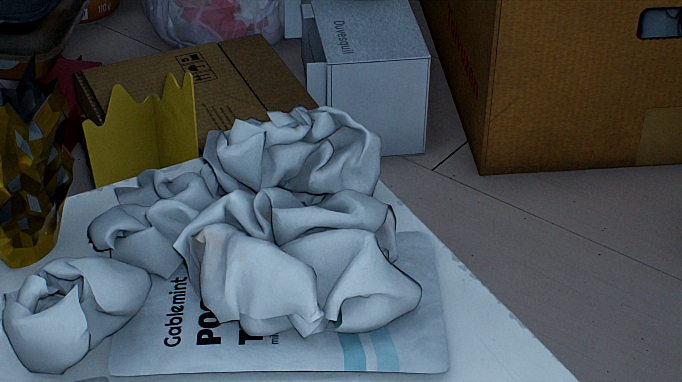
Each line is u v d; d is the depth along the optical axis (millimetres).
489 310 651
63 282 627
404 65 1166
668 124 1193
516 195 1181
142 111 949
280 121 662
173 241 651
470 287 665
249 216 632
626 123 1187
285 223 620
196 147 927
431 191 1185
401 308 618
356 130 696
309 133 677
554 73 1142
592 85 1155
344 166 693
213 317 628
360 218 624
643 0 1105
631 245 1122
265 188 635
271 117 664
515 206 1167
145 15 1460
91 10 1424
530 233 1135
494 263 1100
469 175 1207
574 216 1156
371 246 603
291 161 672
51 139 638
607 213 1160
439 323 633
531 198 1178
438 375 612
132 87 1132
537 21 1106
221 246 615
